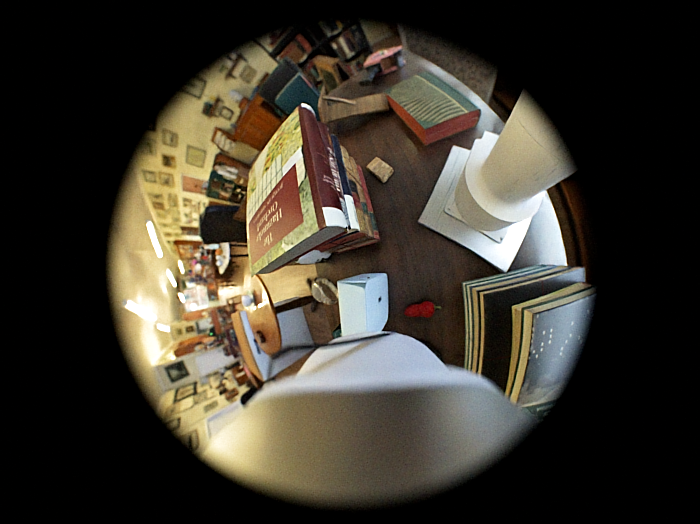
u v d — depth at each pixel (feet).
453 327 0.687
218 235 2.931
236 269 11.225
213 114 3.771
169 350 7.395
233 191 8.458
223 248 5.097
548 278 0.230
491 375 0.334
